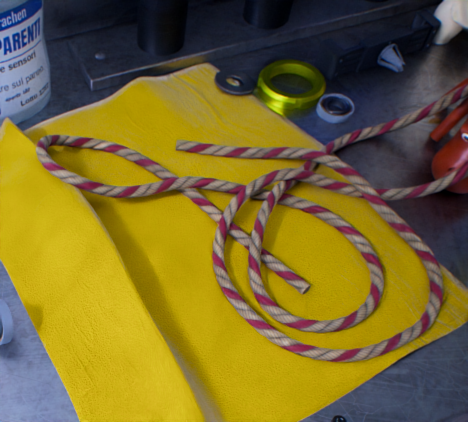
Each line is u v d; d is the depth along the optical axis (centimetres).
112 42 56.9
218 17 58.6
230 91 54.3
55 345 42.5
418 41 56.7
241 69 56.8
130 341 41.7
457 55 57.4
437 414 39.8
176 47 55.7
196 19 58.5
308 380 41.0
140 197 49.1
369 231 47.2
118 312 42.4
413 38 56.1
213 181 48.0
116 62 55.5
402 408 40.1
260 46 57.8
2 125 50.4
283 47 58.2
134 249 46.5
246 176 50.1
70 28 58.7
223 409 39.8
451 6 55.1
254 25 57.8
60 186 46.4
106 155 51.5
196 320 43.4
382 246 46.5
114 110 53.9
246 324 43.2
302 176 47.6
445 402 40.3
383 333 42.6
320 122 53.2
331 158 48.3
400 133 52.5
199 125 52.8
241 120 53.3
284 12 56.6
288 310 43.8
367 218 47.8
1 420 40.0
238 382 40.9
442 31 56.7
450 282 44.8
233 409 39.9
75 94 55.3
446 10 55.5
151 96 53.6
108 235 43.6
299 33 58.1
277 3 55.6
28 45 48.3
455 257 46.0
